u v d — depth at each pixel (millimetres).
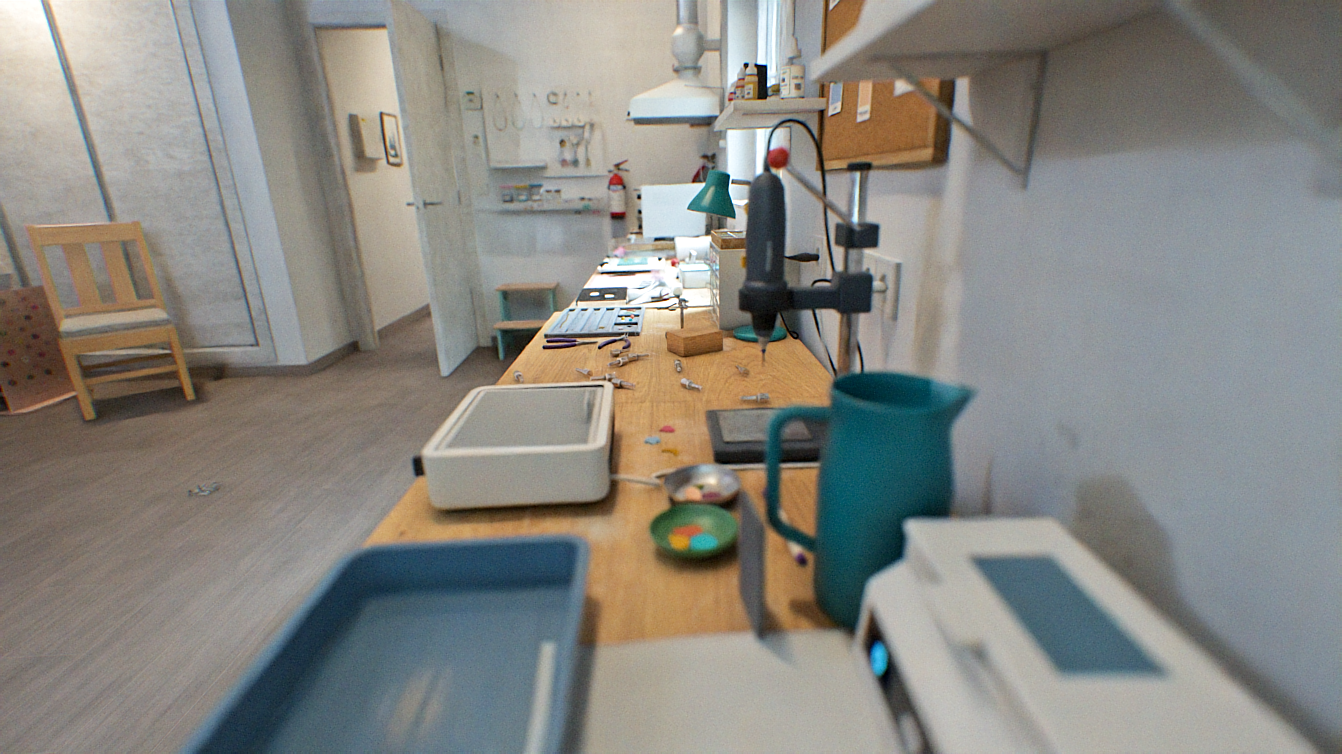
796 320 1553
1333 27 306
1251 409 354
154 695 1446
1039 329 548
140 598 1795
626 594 544
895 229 877
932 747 319
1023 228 568
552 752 335
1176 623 411
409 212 5545
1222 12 365
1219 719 271
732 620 508
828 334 1253
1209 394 380
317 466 2621
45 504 2367
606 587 554
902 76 538
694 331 1306
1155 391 421
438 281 3725
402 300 5332
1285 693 341
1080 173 489
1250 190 350
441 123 3922
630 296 1874
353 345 4489
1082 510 499
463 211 4240
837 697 426
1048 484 543
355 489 2408
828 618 507
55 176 3612
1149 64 419
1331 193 309
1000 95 599
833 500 474
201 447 2857
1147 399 429
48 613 1745
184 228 3678
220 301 3816
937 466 445
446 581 541
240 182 3584
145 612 1734
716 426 853
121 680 1494
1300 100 322
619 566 584
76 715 1398
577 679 446
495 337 4520
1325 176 308
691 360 1255
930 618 376
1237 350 361
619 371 1195
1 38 3391
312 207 4048
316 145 4103
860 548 465
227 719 371
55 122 3524
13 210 3665
